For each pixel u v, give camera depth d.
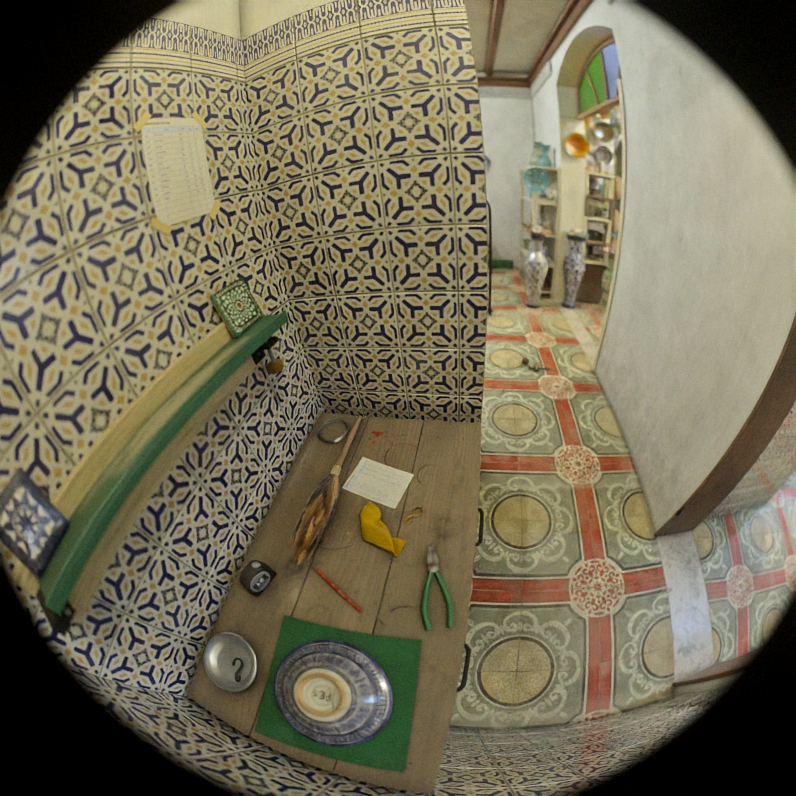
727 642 0.414
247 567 0.463
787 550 0.512
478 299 0.647
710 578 0.736
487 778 0.195
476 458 0.726
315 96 0.415
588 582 0.992
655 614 0.746
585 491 1.385
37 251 0.135
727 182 0.485
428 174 0.501
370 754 0.214
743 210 0.457
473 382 0.789
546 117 2.508
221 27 0.230
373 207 0.562
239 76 0.358
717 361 0.765
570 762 0.193
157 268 0.347
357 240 0.615
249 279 0.582
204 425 0.480
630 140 1.077
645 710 0.361
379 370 0.827
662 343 1.203
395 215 0.567
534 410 1.948
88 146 0.148
